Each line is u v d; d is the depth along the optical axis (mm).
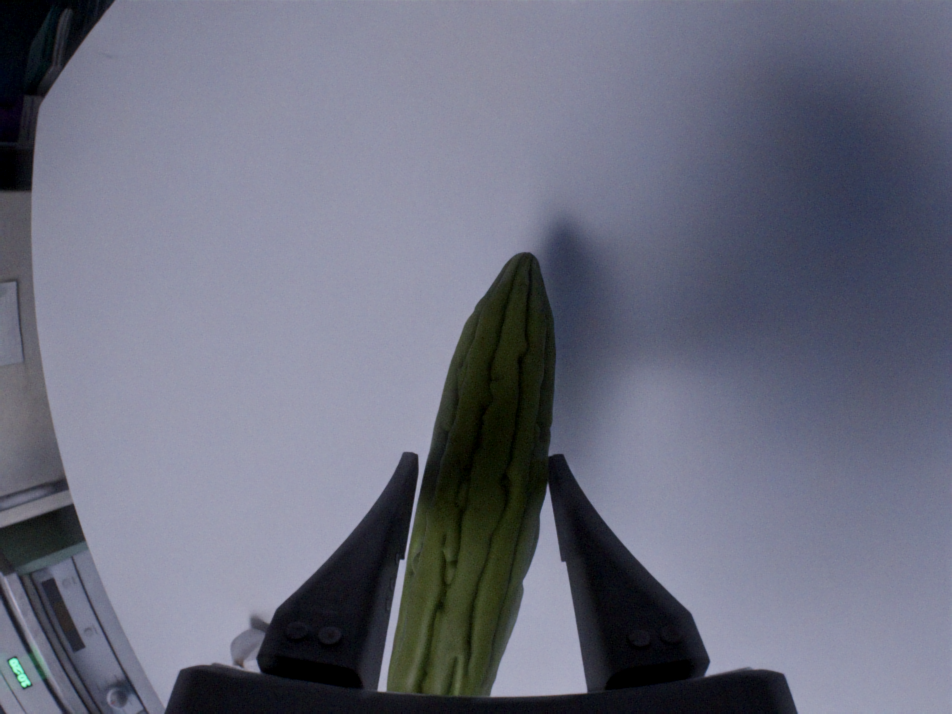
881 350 163
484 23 215
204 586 383
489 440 137
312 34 258
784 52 162
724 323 192
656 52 186
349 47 248
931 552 153
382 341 261
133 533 437
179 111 320
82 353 436
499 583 129
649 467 212
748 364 189
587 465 223
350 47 248
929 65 129
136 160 352
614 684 72
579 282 215
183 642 437
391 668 133
